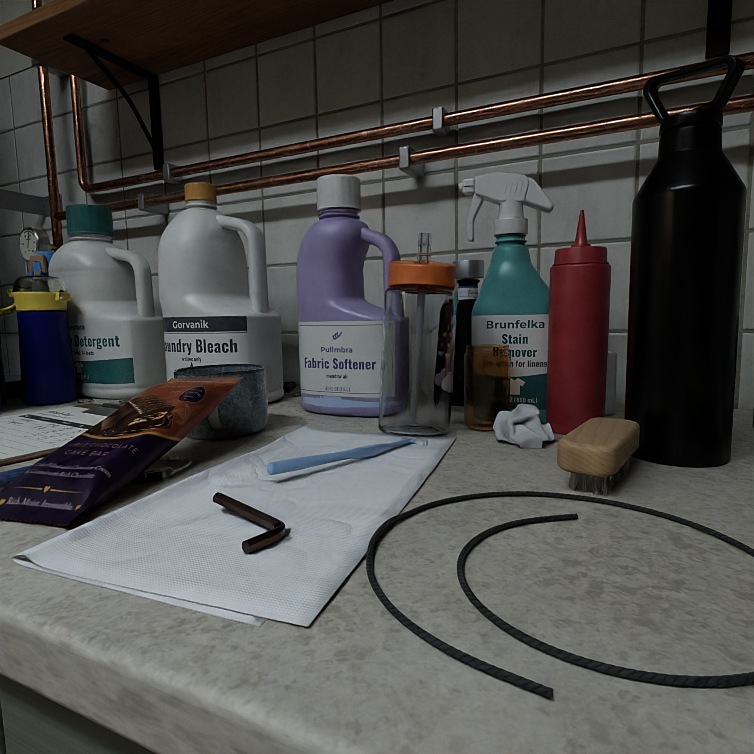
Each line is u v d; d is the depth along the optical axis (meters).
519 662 0.170
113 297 0.765
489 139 0.634
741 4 0.551
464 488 0.340
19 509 0.305
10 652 0.206
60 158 1.067
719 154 0.361
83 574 0.231
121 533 0.273
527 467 0.383
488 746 0.137
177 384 0.430
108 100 0.988
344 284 0.582
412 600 0.208
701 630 0.185
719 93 0.357
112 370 0.736
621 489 0.332
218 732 0.157
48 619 0.200
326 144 0.760
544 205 0.516
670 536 0.262
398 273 0.468
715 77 0.568
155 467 0.402
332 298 0.577
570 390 0.470
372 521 0.283
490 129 0.680
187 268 0.644
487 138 0.683
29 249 0.980
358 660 0.173
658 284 0.373
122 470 0.328
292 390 0.805
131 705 0.174
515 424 0.448
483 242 0.700
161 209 0.932
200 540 0.264
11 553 0.258
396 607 0.203
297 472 0.375
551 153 0.651
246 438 0.492
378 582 0.223
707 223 0.353
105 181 0.980
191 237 0.644
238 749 0.154
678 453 0.375
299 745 0.143
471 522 0.284
